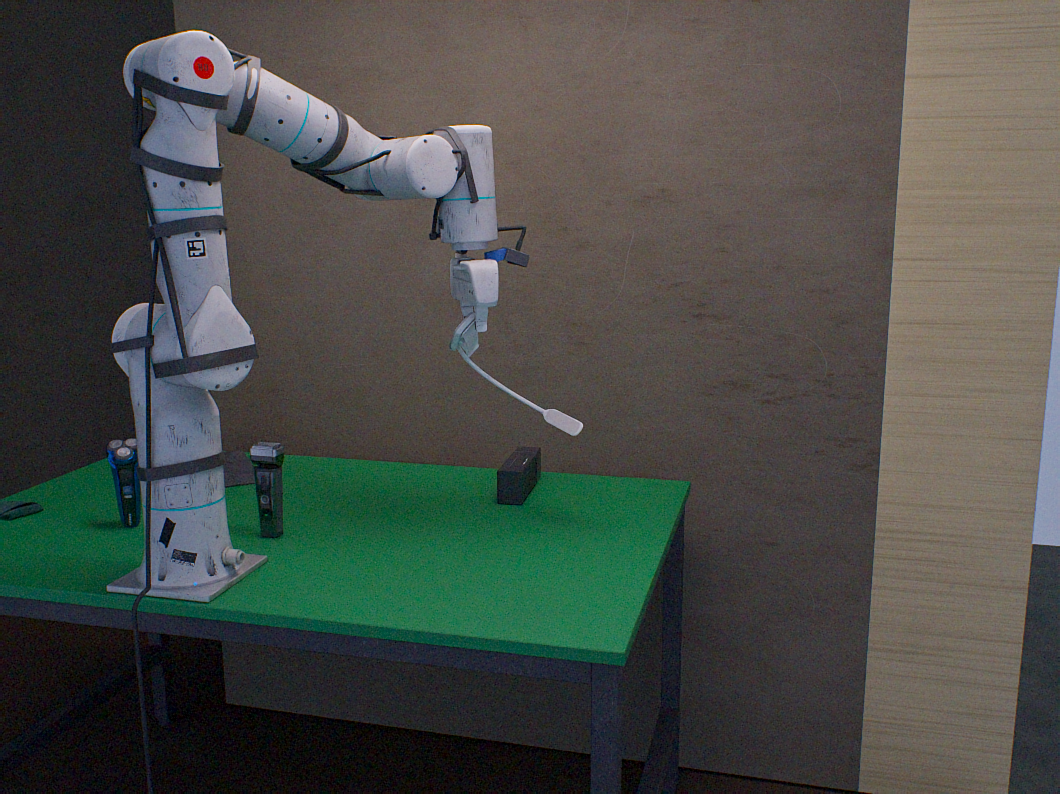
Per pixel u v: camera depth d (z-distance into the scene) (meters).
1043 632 11.283
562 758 2.395
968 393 2.010
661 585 2.260
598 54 2.065
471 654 1.421
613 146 2.094
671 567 2.125
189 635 1.538
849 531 2.126
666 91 2.045
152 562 1.562
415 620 1.455
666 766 2.012
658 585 2.261
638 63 2.048
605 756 1.399
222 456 1.585
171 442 1.517
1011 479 2.022
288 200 2.308
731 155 2.037
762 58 1.986
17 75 3.706
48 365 3.926
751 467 2.153
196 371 1.435
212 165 1.438
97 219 3.739
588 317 2.181
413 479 2.153
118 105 3.623
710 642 2.256
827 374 2.074
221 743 2.470
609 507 1.957
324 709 2.562
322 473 2.203
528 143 2.139
